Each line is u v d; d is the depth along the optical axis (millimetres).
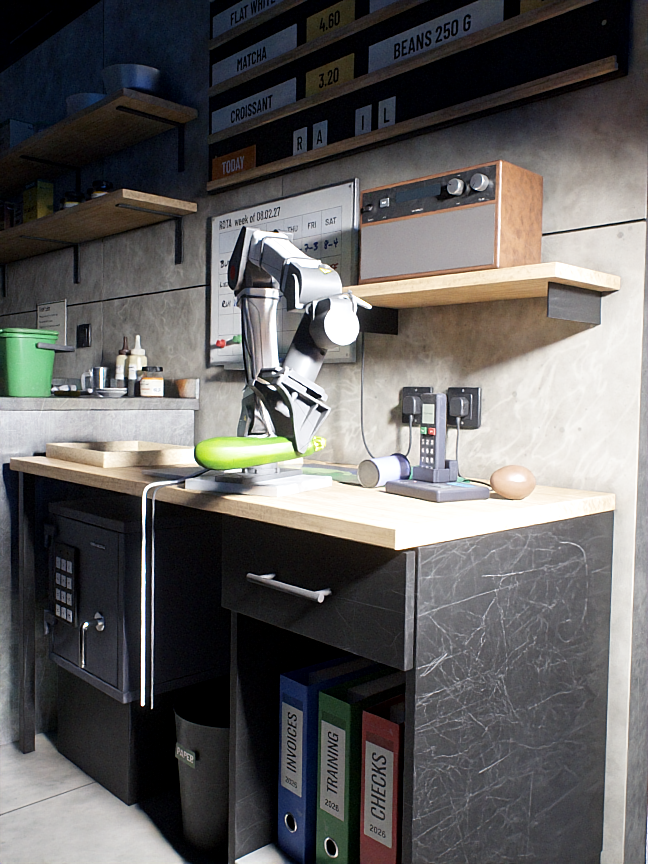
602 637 1445
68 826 1682
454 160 1707
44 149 2746
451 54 1682
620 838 1464
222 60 2266
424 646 1096
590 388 1489
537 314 1568
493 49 1608
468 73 1654
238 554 1339
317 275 1225
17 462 1949
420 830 1109
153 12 2573
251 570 1314
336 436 1991
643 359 1428
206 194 2379
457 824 1168
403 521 1101
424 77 1739
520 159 1588
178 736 1609
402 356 1827
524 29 1555
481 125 1655
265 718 1436
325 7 1962
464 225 1461
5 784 1855
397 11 1778
